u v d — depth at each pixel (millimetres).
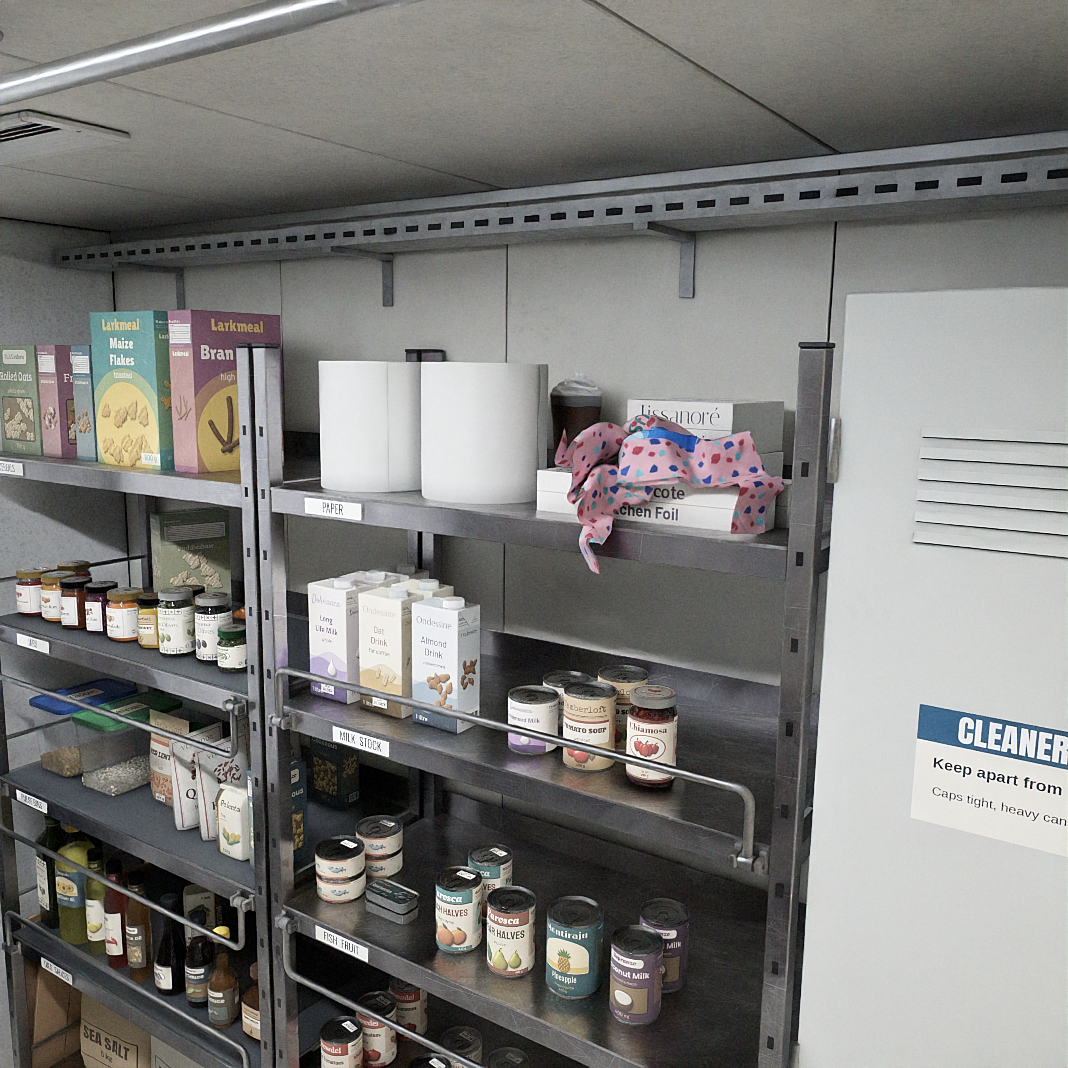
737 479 1199
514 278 1796
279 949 1711
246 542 1620
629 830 1277
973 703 1027
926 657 1047
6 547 2301
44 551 2379
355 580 1688
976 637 1017
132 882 2046
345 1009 2007
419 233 1699
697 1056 1331
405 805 2083
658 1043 1356
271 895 1704
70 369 1973
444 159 1526
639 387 1684
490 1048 1898
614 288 1686
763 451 1438
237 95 1178
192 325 1711
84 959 2048
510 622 1904
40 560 2373
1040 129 1286
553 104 1198
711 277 1587
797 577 1105
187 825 1950
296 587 2229
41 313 2312
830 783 1125
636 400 1438
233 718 1673
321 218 2036
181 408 1756
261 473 1578
